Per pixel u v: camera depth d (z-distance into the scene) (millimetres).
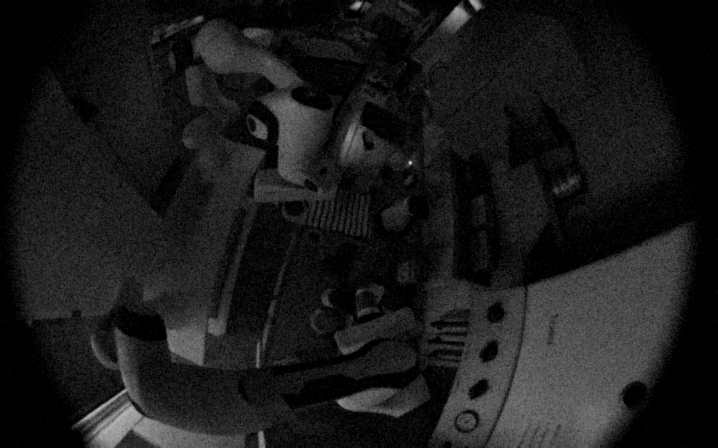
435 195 1063
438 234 929
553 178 297
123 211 444
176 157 1406
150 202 1134
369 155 1146
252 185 1707
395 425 340
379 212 1000
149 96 575
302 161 347
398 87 1589
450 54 664
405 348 240
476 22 444
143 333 119
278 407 123
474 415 152
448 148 1069
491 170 703
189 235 676
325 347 701
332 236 885
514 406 106
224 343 1142
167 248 602
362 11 3905
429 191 1131
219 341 856
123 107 392
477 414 151
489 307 256
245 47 244
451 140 1059
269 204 1722
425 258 809
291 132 293
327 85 1612
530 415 71
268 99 283
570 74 171
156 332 144
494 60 352
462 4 1413
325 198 506
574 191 239
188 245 661
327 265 810
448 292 720
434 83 756
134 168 753
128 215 490
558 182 280
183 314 546
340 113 2495
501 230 580
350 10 3543
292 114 269
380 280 905
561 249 225
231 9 1554
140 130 661
